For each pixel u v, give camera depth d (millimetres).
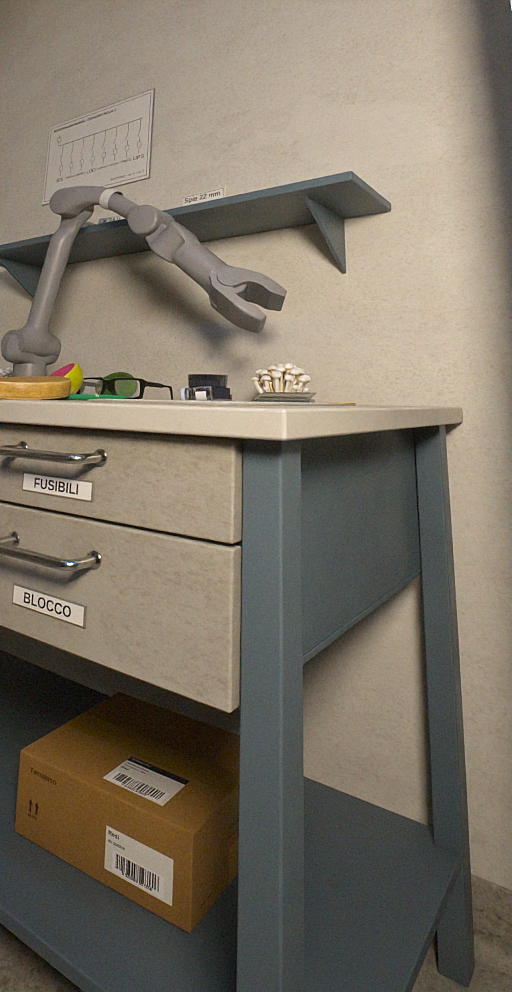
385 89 1199
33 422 660
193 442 555
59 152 1783
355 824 841
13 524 672
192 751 845
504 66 1068
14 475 689
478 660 890
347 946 642
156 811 716
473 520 938
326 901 704
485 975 760
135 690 1225
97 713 944
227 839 736
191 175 1455
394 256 1111
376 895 714
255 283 1001
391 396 1057
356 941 648
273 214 1168
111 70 1730
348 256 1165
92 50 1807
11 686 1235
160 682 518
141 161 1565
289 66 1354
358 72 1244
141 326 1441
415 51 1178
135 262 1500
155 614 537
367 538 742
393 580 797
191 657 507
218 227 1264
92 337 1531
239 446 536
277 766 454
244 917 441
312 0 1357
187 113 1510
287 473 517
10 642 1463
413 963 621
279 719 461
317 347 1161
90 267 1594
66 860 758
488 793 843
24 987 735
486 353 982
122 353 1457
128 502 583
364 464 763
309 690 1023
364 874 748
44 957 635
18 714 1125
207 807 726
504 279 991
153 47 1644
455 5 1150
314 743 998
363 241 1154
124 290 1501
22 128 1935
